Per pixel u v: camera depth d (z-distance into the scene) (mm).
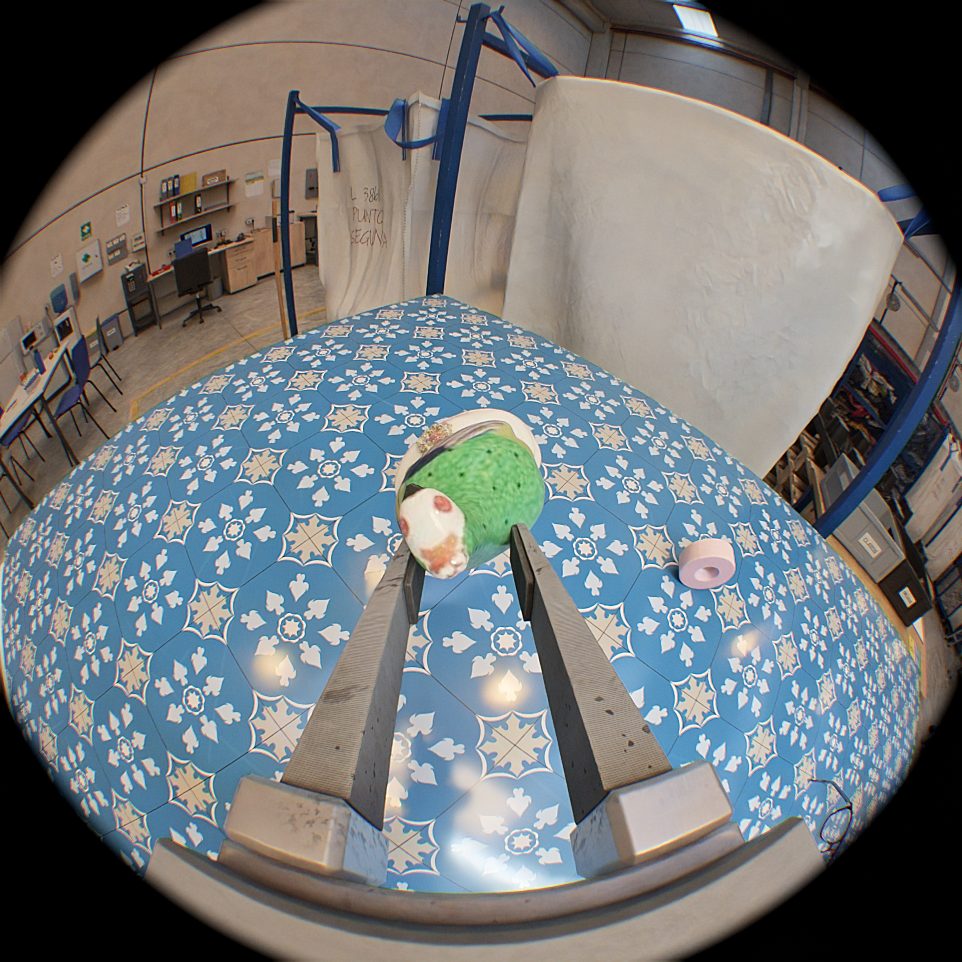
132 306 2370
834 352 375
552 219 672
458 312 754
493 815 170
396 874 117
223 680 202
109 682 139
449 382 536
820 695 215
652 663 273
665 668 269
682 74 2577
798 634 288
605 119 385
